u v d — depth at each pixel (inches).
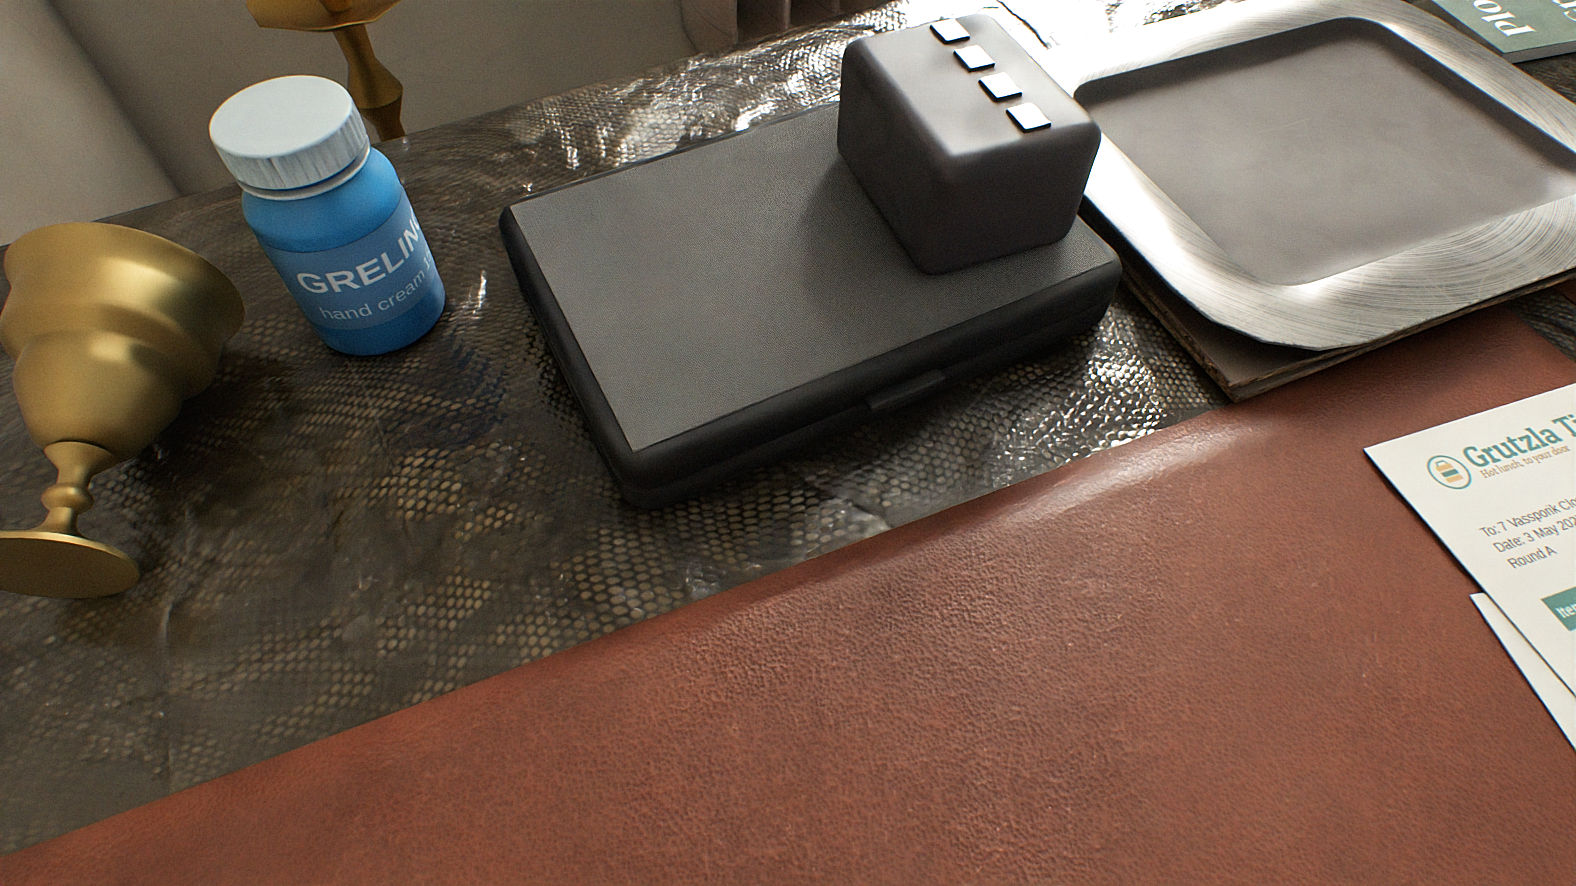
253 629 12.73
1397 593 13.02
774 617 12.80
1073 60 19.74
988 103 13.82
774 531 13.67
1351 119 19.19
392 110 35.26
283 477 14.25
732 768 11.56
